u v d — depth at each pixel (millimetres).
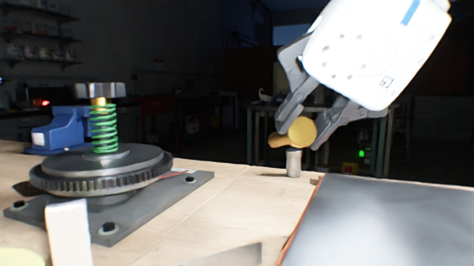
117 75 4112
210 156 4436
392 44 240
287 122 296
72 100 3343
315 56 248
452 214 176
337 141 4486
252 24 9575
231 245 314
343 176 255
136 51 4450
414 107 5522
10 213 375
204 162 662
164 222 369
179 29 5531
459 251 137
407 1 222
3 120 2153
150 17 4706
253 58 7344
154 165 397
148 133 4852
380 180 242
